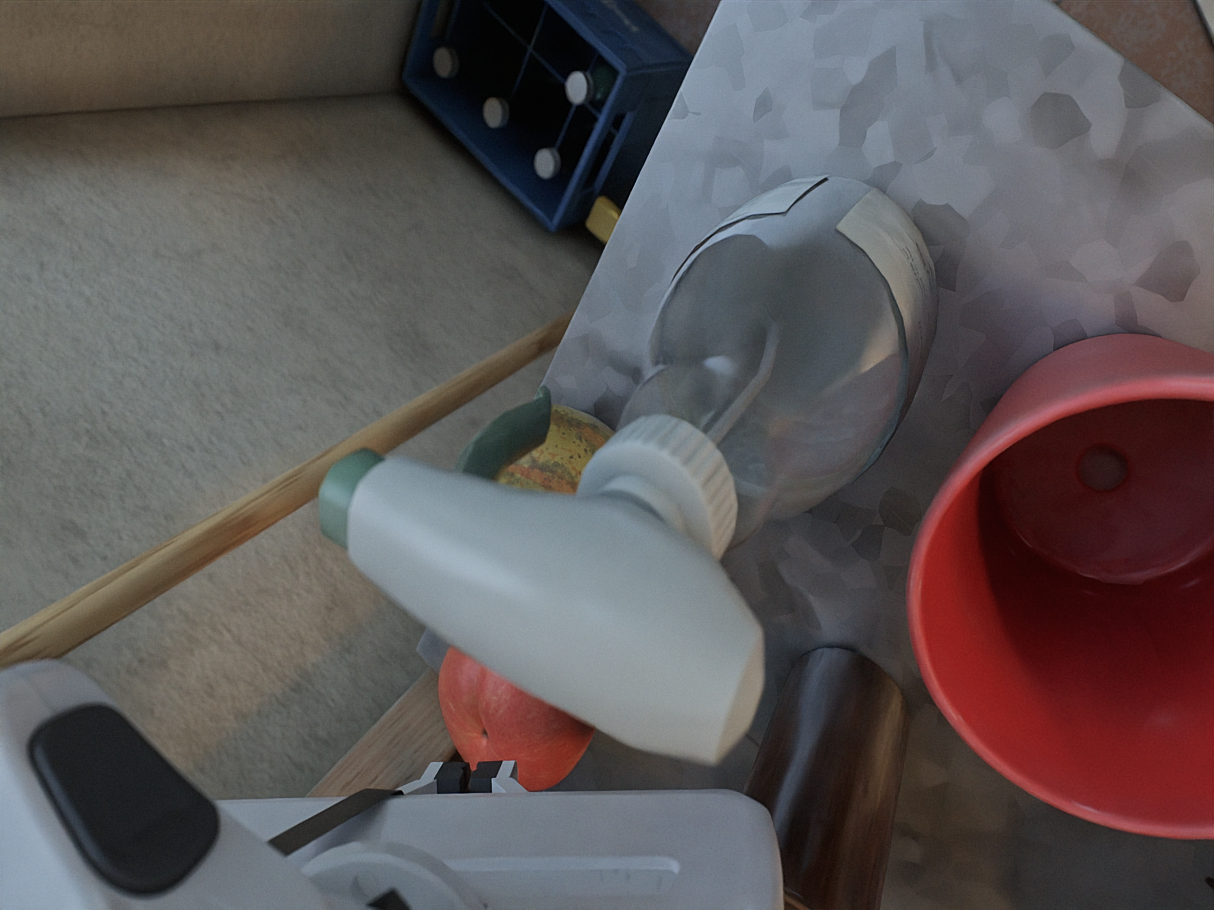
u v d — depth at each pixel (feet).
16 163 2.168
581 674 0.392
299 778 1.502
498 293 2.962
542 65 3.779
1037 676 0.779
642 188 1.029
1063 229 0.813
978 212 0.846
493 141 3.561
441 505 0.436
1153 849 0.975
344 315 2.436
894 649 1.062
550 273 3.263
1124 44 2.883
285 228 2.570
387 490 0.446
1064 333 0.843
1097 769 0.704
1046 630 0.829
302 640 1.682
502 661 0.416
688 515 0.490
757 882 0.586
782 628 1.141
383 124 3.371
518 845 0.657
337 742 1.580
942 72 0.822
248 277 2.332
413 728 1.500
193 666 1.540
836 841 0.836
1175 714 0.719
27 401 1.729
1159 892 0.988
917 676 1.058
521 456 0.589
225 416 1.963
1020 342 0.867
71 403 1.778
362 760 1.414
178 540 1.446
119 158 2.389
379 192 3.002
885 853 0.891
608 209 3.353
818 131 0.900
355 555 0.462
